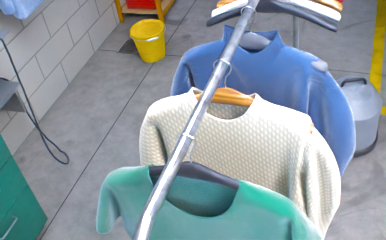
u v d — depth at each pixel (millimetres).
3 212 2344
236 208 977
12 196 2397
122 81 3767
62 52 3701
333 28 1376
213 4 4477
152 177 1081
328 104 1325
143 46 3779
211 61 1376
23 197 2482
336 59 3593
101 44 4228
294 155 1144
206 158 1275
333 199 1225
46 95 3582
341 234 2477
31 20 3304
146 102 3528
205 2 4528
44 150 3298
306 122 1095
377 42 3683
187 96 1173
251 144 1183
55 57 3624
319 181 1220
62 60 3716
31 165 3204
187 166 969
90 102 3626
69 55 3793
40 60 3458
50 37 3535
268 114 1108
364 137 2705
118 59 4009
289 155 1166
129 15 4552
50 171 3136
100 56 4086
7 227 2384
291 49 1268
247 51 1354
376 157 2829
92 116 3498
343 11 4086
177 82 1450
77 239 2696
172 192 1098
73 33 3804
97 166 3110
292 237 960
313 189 1183
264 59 1311
